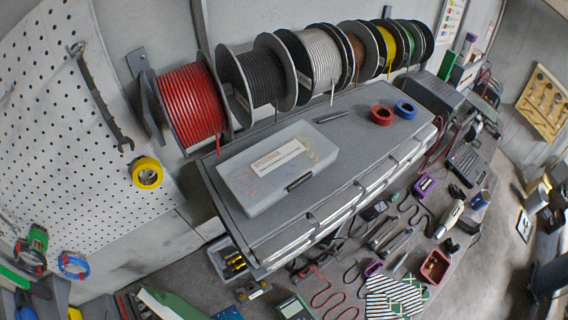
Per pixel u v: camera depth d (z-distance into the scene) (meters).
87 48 0.162
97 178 0.285
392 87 0.579
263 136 0.433
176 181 0.452
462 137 0.990
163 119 0.214
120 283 0.543
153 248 0.549
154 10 0.208
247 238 0.303
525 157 1.978
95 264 0.409
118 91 0.235
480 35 1.201
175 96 0.185
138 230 0.462
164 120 0.216
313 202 0.344
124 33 0.201
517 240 1.469
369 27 0.304
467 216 0.748
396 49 0.337
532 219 1.598
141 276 0.602
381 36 0.295
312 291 0.642
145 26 0.216
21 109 0.113
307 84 0.265
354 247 0.742
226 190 0.353
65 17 0.109
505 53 1.711
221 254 0.706
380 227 0.791
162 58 0.267
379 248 0.736
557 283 0.632
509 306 1.022
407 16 0.531
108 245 0.413
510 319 0.922
